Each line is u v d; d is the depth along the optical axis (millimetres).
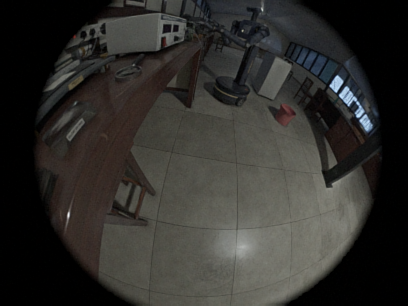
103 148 103
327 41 1826
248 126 1510
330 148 1878
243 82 1592
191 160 1080
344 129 1497
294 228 832
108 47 215
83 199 69
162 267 527
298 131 1795
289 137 1608
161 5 710
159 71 209
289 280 489
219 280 525
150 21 181
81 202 65
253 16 765
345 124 1466
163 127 1231
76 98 121
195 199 891
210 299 406
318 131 2118
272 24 4392
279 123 1754
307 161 1407
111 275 351
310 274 485
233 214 869
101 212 112
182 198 875
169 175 959
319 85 3640
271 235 786
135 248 561
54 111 93
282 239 764
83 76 126
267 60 1759
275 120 1772
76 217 54
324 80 3405
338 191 1206
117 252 492
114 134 122
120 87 150
